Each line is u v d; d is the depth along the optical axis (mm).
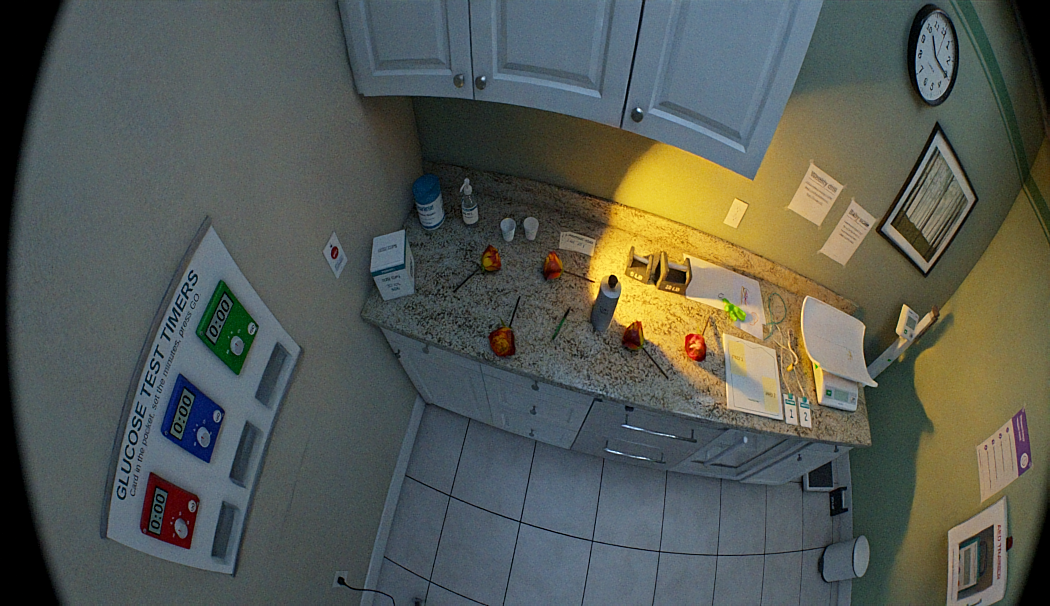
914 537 650
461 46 655
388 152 1073
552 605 1375
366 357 1170
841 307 1173
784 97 508
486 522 1571
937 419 710
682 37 523
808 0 339
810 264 1123
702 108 616
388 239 1051
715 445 1234
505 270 1199
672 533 1556
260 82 446
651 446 1370
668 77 598
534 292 1160
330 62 654
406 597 1324
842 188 820
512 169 1291
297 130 612
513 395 1294
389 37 652
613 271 1225
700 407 979
